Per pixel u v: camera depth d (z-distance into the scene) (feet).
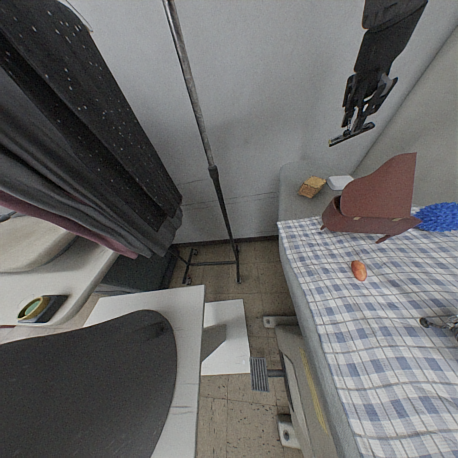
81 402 0.380
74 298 1.446
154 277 3.575
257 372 2.076
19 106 0.740
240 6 1.083
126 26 1.165
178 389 0.637
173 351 0.713
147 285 3.303
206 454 1.943
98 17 1.131
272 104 1.581
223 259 4.211
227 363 2.534
